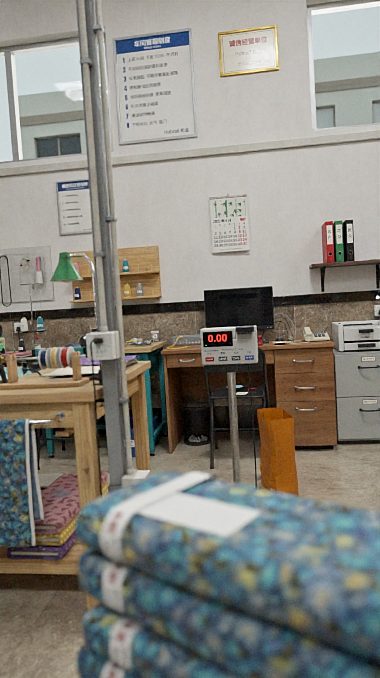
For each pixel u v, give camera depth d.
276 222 4.107
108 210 1.759
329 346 3.483
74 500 2.014
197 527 0.711
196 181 4.172
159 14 4.120
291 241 4.102
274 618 0.598
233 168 4.124
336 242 3.819
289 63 4.011
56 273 1.971
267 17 4.010
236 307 4.038
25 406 1.798
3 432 1.705
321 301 4.073
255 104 4.067
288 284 4.128
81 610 1.848
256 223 4.129
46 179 4.342
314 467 3.236
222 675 0.651
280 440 2.725
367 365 3.603
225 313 4.053
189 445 3.904
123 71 4.184
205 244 4.197
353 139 3.959
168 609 0.702
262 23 4.018
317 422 3.549
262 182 4.101
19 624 1.787
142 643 0.731
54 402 1.743
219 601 0.677
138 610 0.743
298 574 0.587
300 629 0.579
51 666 1.566
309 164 4.042
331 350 3.502
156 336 4.102
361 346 3.611
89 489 1.766
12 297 4.439
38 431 3.535
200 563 0.661
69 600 1.916
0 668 1.570
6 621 1.809
